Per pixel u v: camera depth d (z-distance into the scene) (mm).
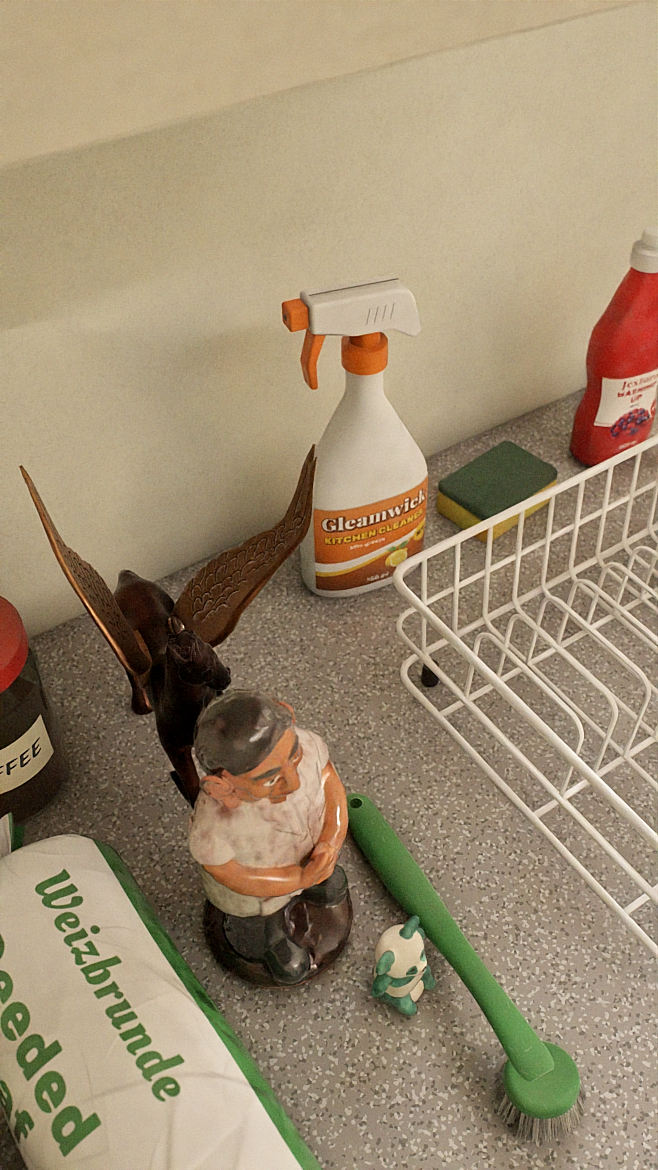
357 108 714
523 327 958
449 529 922
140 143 640
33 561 795
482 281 890
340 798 574
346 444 764
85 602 607
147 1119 468
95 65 267
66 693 800
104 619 625
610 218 934
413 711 783
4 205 616
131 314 712
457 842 705
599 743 760
